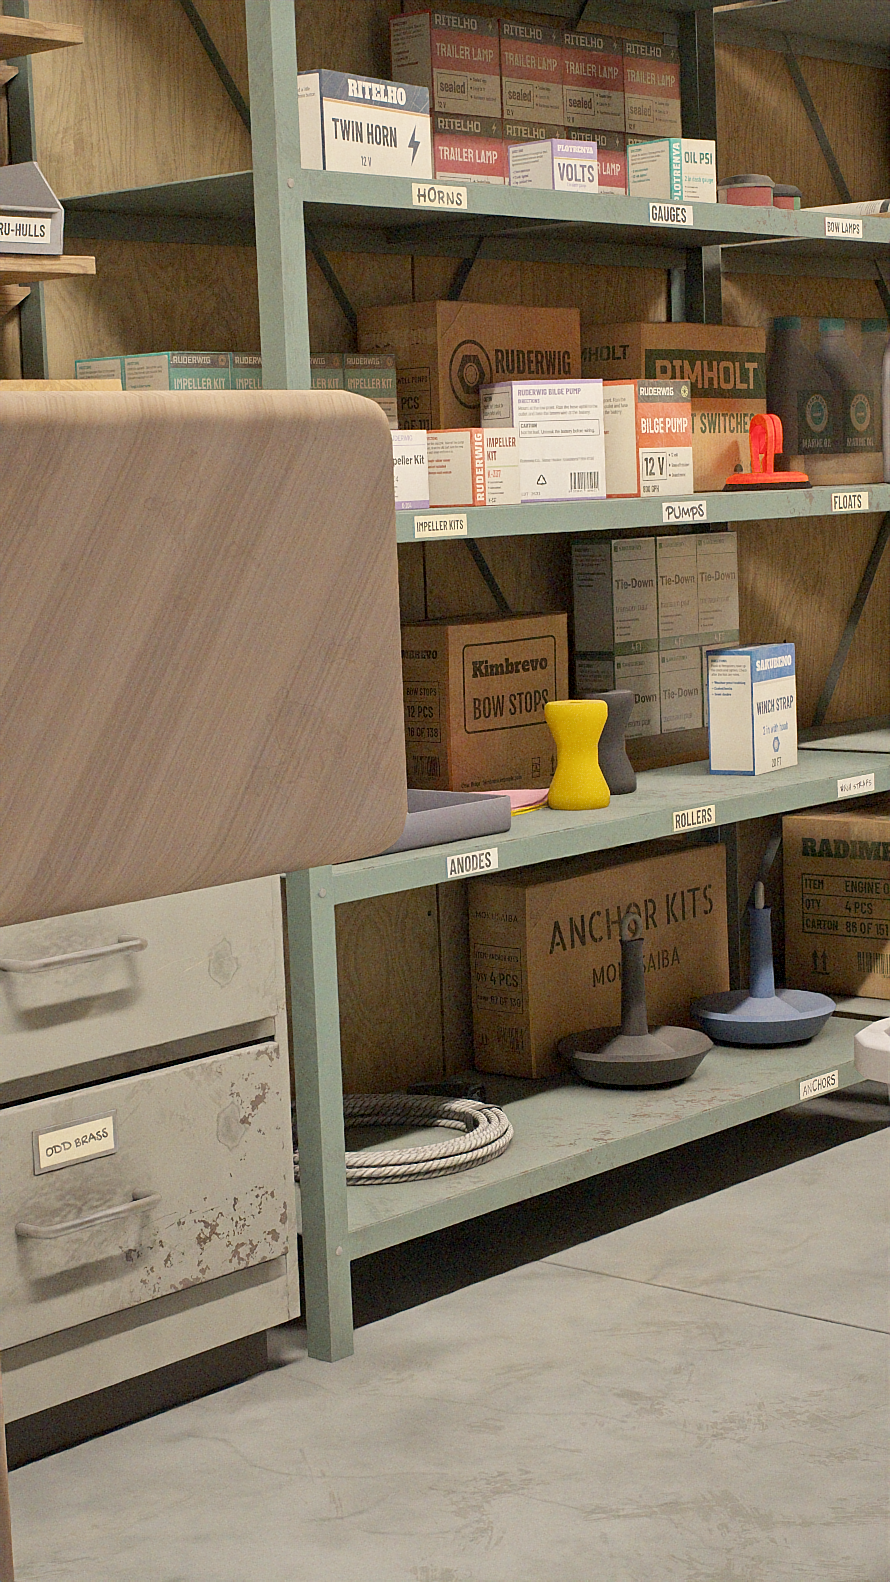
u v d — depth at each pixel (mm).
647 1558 2235
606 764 3307
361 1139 3161
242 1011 2623
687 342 3498
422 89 2900
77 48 2952
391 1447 2516
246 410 205
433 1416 2595
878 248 3906
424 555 3417
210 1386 2692
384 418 217
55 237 2702
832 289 4075
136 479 196
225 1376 2707
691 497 3163
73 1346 2501
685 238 3610
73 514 192
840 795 3428
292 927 2731
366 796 216
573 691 3652
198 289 3103
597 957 3514
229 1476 2458
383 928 3389
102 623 194
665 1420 2559
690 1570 2207
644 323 3428
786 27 3890
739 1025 3532
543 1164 3014
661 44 3532
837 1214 3238
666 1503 2353
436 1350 2792
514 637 3339
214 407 203
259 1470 2470
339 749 214
